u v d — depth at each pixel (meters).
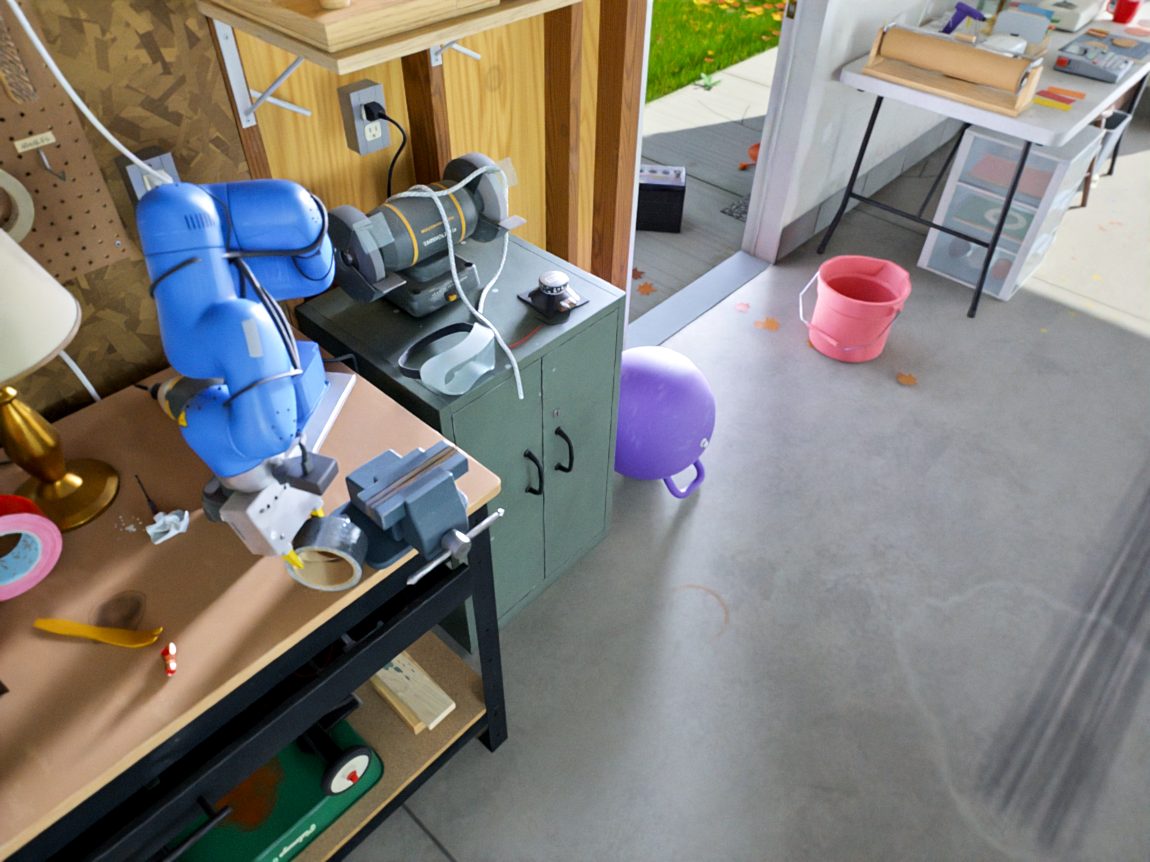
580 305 1.605
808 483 2.359
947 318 2.978
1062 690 1.892
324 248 1.023
